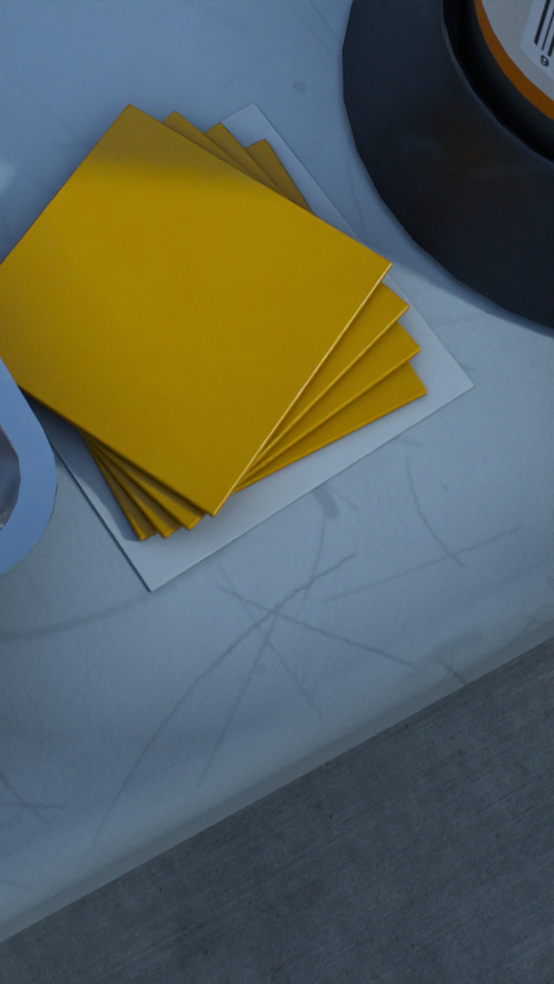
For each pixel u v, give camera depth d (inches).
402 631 22.51
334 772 50.45
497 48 23.31
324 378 23.46
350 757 50.61
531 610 22.75
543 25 22.10
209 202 24.34
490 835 49.79
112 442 23.02
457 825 49.89
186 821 22.01
